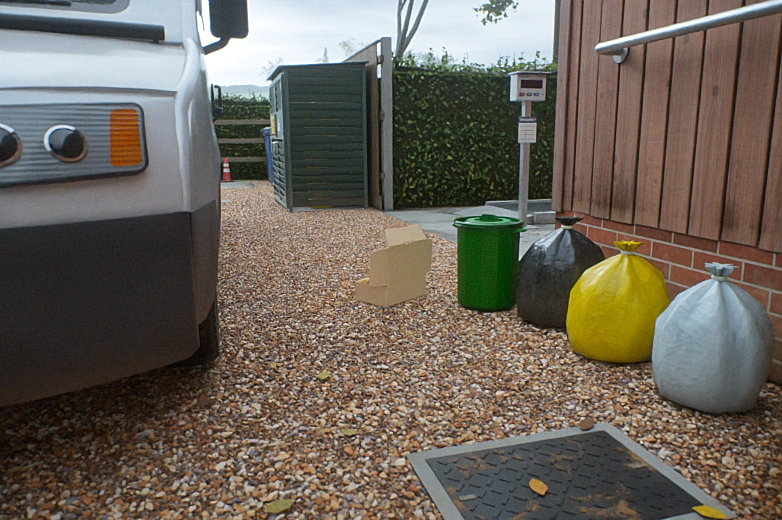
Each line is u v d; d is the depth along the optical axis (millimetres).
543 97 5084
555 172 3073
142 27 1674
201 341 1897
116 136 1317
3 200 1159
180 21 1790
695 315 1695
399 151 6751
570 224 2493
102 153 1264
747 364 1637
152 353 1413
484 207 6392
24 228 1169
